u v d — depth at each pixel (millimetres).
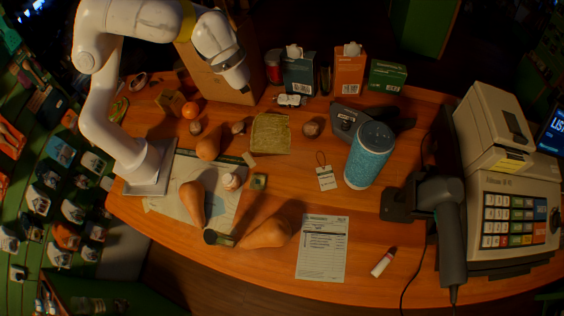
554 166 208
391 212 417
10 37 194
